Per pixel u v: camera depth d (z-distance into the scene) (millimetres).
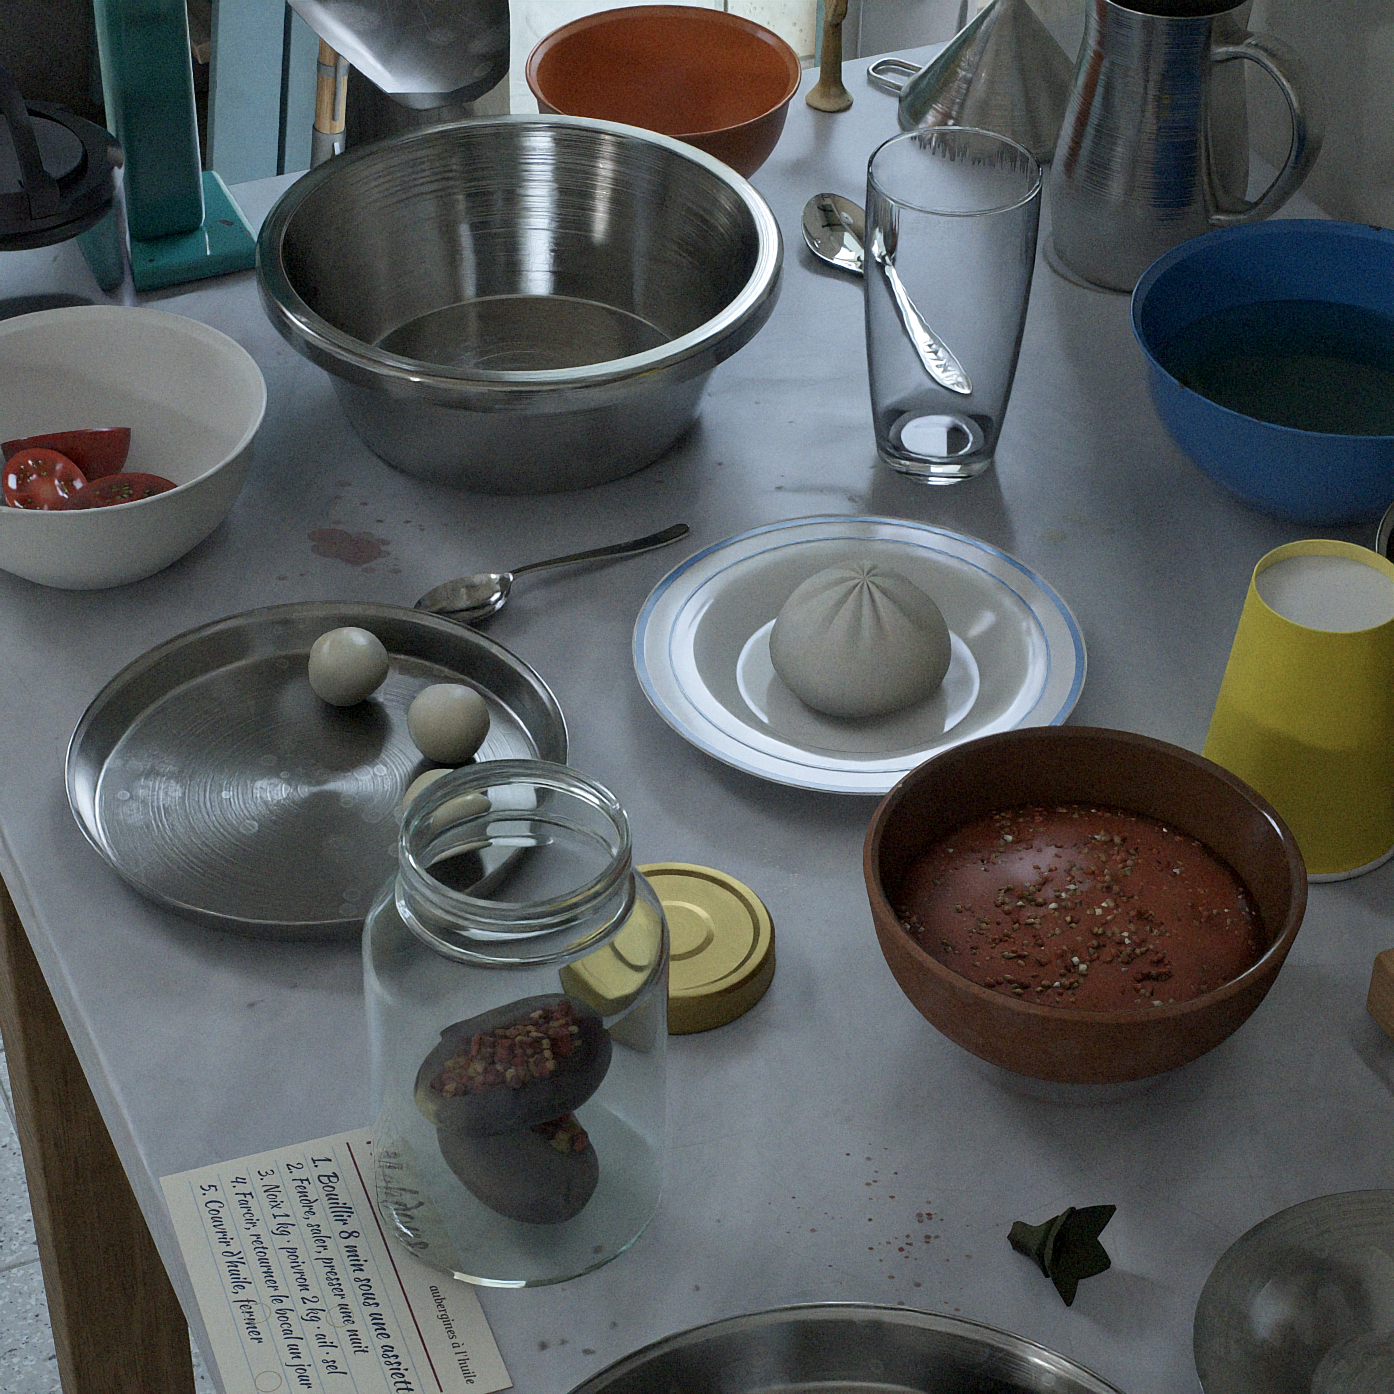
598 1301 1129
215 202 1670
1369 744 1272
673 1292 1133
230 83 3066
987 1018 1148
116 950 1261
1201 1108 1204
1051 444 1535
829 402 1559
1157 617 1433
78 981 1247
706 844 1313
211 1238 1147
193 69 3530
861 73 1811
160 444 1495
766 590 1422
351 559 1457
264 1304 1124
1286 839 1204
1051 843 1232
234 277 1638
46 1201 1922
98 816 1316
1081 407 1559
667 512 1488
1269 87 1766
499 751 1351
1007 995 1138
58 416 1496
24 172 1464
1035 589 1416
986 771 1251
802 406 1556
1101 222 1613
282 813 1319
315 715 1368
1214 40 1558
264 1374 1101
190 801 1324
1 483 1477
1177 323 1530
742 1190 1170
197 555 1458
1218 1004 1142
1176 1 1624
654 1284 1135
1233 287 1545
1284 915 1184
